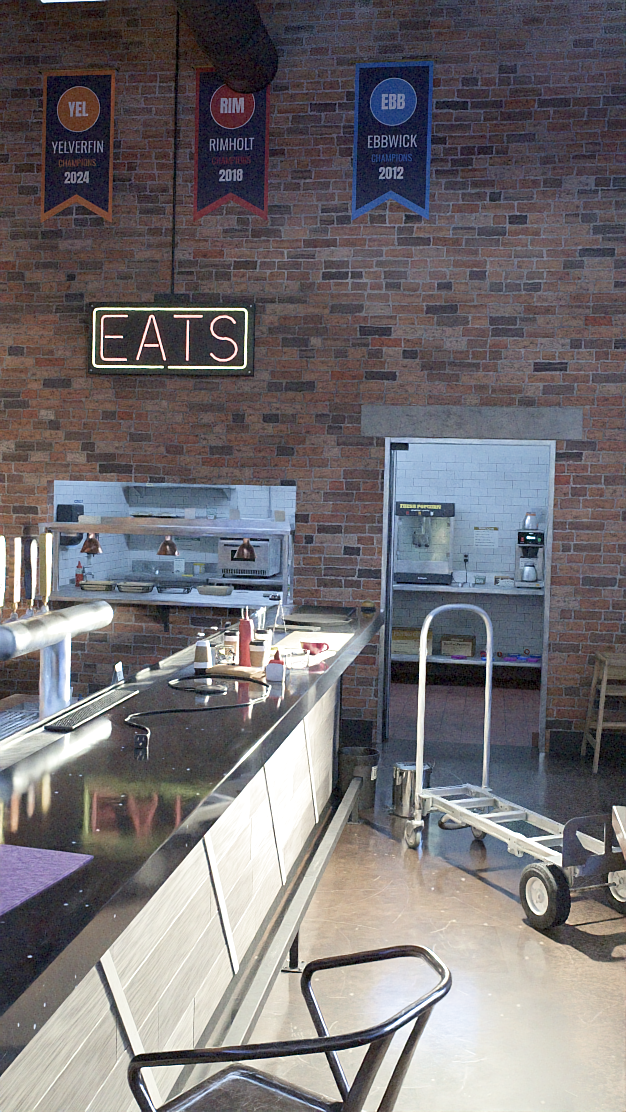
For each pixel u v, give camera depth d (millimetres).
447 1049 3586
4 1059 1420
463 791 5753
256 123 7889
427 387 7825
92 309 8092
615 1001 3961
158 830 2177
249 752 2851
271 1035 3648
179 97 7979
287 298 7936
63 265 8159
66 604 8155
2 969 1535
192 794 2440
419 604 11059
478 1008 3879
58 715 3289
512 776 7117
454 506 10617
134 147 8042
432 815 6204
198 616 8138
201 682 3859
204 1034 3544
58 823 2205
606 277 7618
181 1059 1531
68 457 8222
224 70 7498
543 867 4594
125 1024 2696
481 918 4707
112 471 8179
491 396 7765
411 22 7723
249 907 4148
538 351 7706
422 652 5521
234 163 7918
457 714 9091
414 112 7731
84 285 8143
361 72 7775
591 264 7628
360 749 6447
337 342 7900
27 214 8179
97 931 1752
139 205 8057
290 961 4161
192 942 3337
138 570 11390
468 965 4232
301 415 7961
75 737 2964
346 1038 1480
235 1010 3817
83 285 8144
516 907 4844
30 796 2391
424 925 4615
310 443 7961
